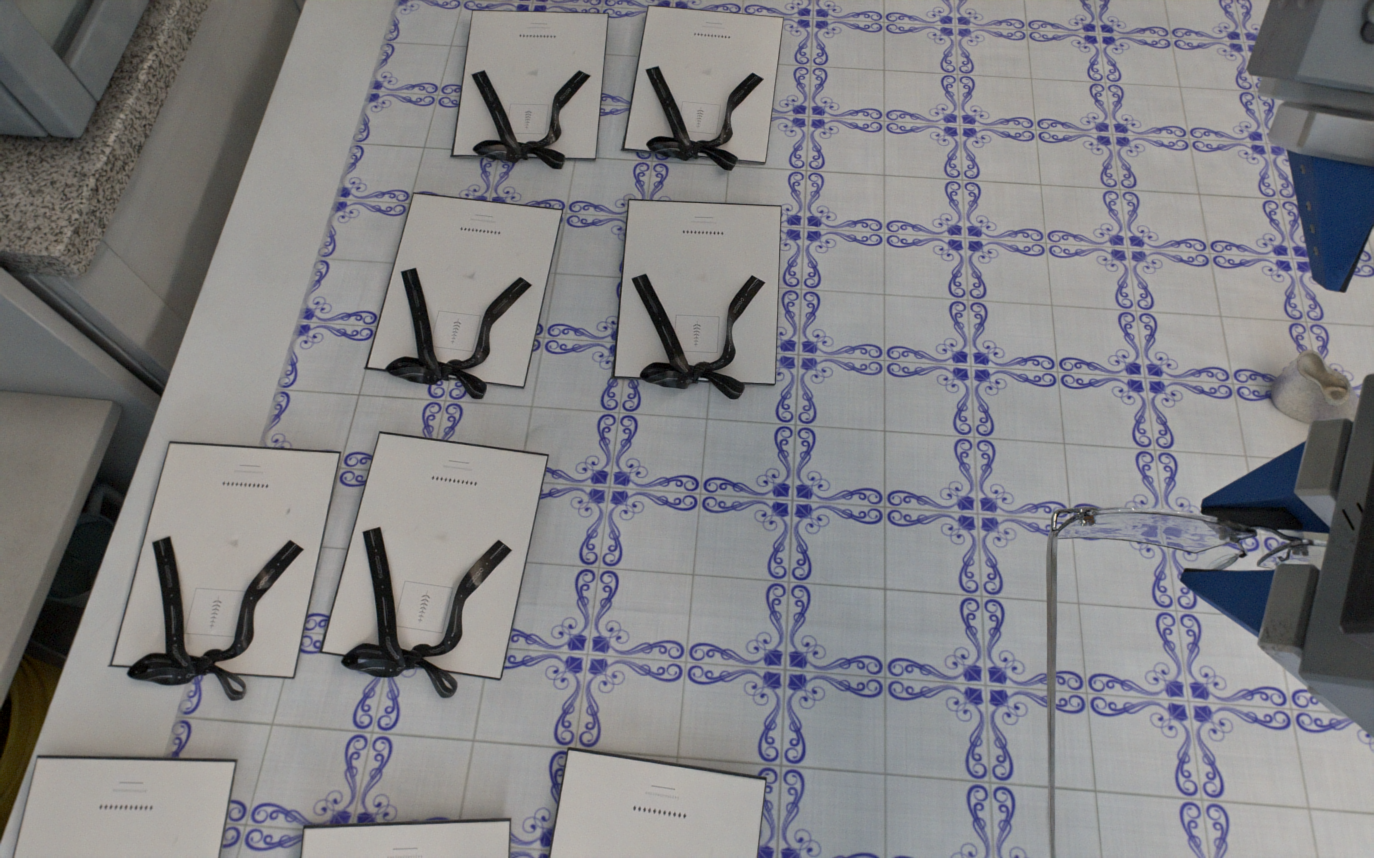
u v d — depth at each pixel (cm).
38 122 76.7
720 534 63.8
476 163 77.3
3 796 94.3
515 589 61.2
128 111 81.3
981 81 81.1
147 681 58.3
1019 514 64.4
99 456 93.1
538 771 57.4
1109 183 76.5
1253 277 72.6
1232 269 72.9
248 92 104.3
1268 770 57.5
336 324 70.8
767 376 68.4
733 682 59.7
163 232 92.0
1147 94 80.5
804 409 67.8
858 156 77.6
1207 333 70.5
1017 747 58.0
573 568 62.8
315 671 60.0
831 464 66.0
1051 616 28.6
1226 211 75.3
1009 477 65.6
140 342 89.4
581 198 75.8
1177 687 59.5
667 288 70.8
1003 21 84.2
